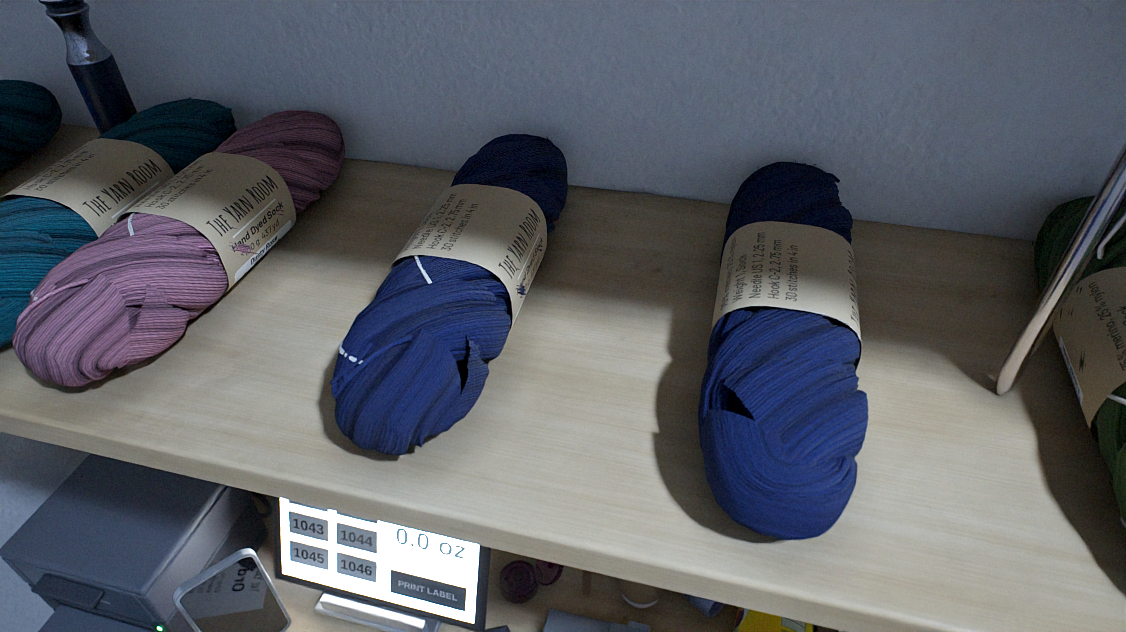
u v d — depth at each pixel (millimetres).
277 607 733
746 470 280
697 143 497
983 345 398
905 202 485
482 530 322
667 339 407
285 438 357
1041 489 325
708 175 510
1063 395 369
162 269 384
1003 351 394
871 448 345
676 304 431
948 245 471
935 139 453
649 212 509
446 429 333
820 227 386
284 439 357
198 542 720
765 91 462
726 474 285
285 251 481
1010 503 320
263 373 392
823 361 311
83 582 676
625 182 532
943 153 457
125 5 548
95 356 357
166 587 684
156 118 507
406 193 536
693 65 463
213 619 680
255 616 717
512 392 378
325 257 475
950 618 281
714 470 292
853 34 426
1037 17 396
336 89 546
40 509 724
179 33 551
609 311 427
